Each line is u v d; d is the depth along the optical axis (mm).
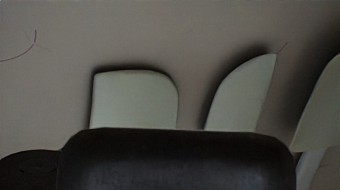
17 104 393
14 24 352
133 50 391
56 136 422
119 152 57
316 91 439
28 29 357
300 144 476
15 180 179
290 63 442
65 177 58
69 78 391
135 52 393
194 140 58
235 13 395
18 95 388
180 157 57
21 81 381
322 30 429
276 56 419
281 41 424
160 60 403
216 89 437
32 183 177
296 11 409
